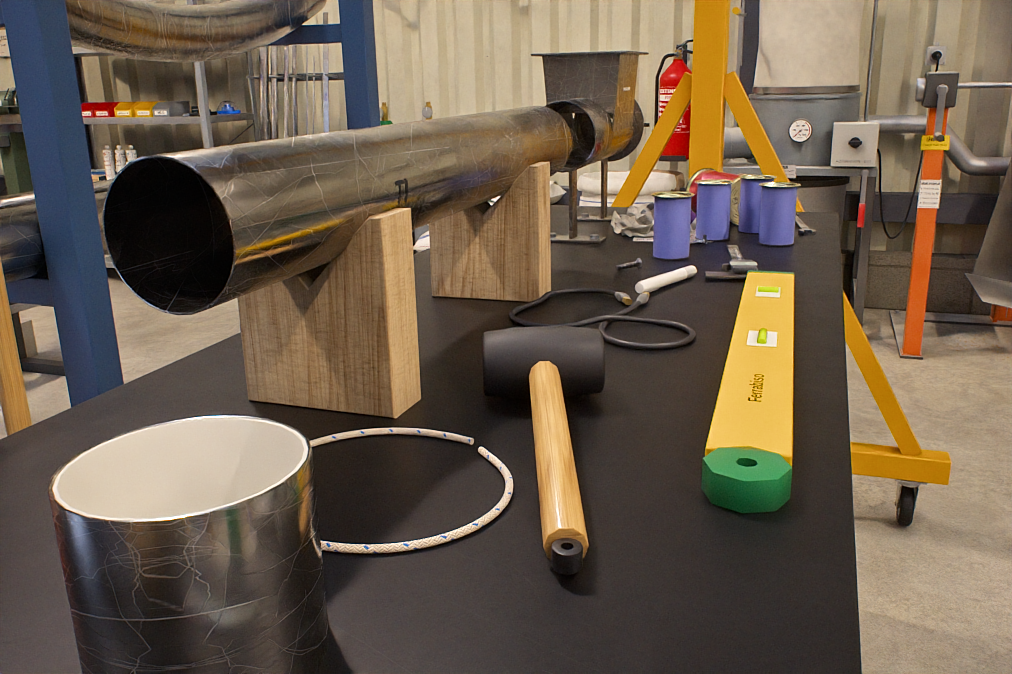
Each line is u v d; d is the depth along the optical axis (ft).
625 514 1.767
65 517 1.139
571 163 4.609
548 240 3.477
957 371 10.368
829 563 1.574
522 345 2.320
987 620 5.711
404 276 2.280
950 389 9.798
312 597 1.293
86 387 4.149
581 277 3.838
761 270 3.888
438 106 14.987
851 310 6.519
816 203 11.582
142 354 11.789
